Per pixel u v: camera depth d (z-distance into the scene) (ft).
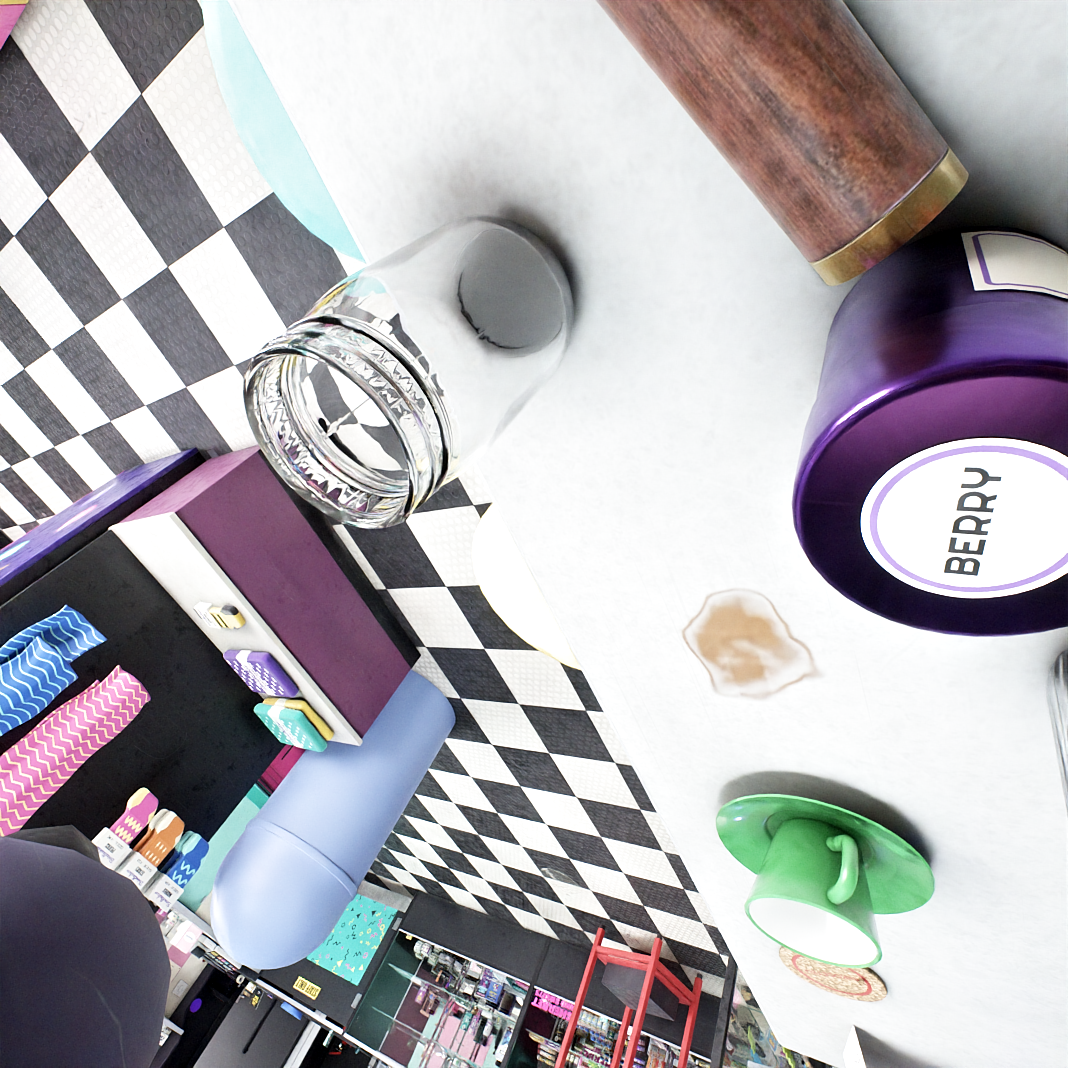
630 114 0.730
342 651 7.036
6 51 4.906
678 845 1.785
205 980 15.801
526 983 12.547
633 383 0.943
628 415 0.981
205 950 14.827
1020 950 1.396
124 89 4.649
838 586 0.584
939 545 0.513
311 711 6.924
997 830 1.195
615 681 1.430
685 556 1.109
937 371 0.443
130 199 5.309
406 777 7.743
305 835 6.787
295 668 6.502
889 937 1.601
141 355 6.629
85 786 5.943
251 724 7.354
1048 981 1.423
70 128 5.110
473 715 8.436
